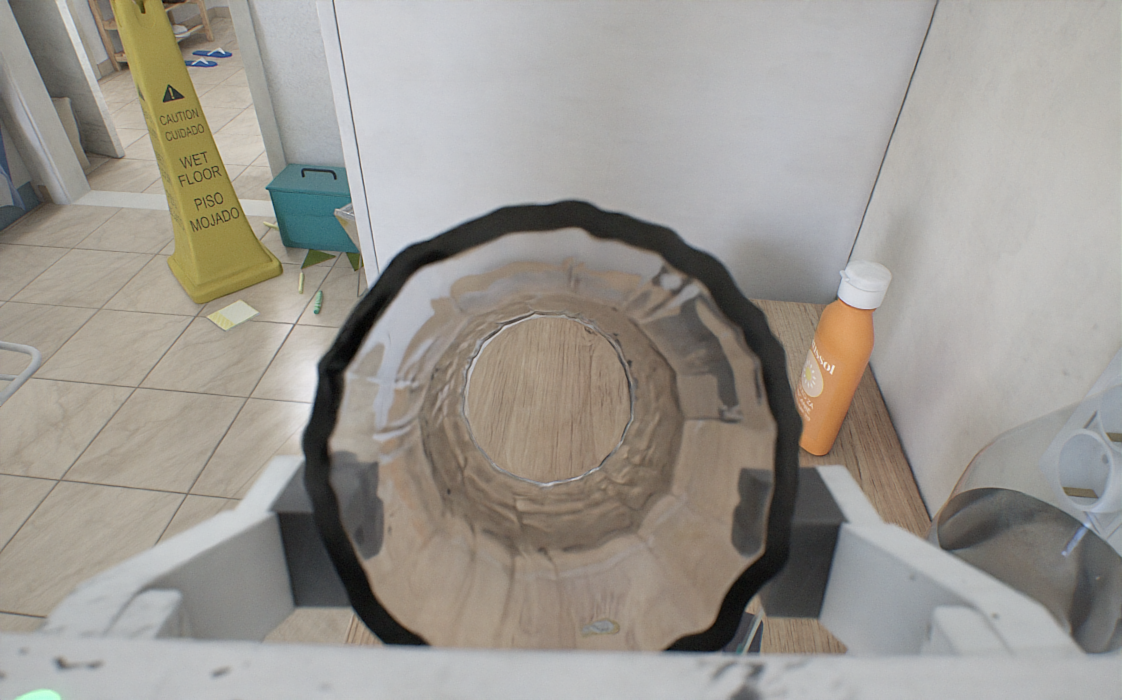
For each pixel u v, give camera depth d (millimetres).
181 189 2008
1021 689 57
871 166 707
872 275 498
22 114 2422
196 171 2014
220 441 1715
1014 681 58
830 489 100
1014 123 476
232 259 2195
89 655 59
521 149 735
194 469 1639
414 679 57
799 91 666
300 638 1318
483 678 58
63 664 58
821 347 547
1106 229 380
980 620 74
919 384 590
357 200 797
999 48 502
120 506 1548
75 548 1459
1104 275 379
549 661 60
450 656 61
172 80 1863
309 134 2382
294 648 61
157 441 1706
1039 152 446
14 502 1548
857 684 57
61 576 1405
